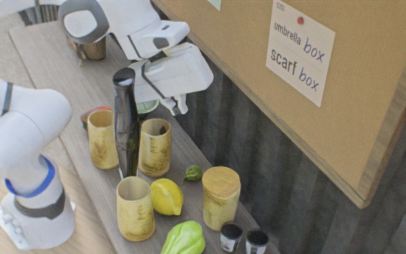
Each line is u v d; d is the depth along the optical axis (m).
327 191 0.881
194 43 1.153
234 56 0.966
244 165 1.117
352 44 0.671
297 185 0.930
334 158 0.777
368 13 0.630
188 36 1.120
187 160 1.267
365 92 0.675
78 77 1.524
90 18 0.868
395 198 0.733
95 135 1.164
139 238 1.057
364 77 0.668
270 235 1.127
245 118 1.036
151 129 1.207
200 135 1.311
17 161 0.999
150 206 1.026
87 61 1.596
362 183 0.730
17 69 3.196
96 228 1.293
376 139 0.680
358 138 0.714
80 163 1.239
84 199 1.367
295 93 0.820
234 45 0.954
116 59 1.614
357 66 0.674
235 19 0.923
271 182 1.016
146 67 0.956
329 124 0.764
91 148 1.206
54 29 1.741
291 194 0.993
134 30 0.869
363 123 0.696
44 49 1.637
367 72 0.661
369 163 0.704
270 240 1.134
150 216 1.042
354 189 0.755
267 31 0.841
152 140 1.141
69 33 0.904
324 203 0.900
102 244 1.256
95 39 0.906
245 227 1.111
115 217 1.113
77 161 1.243
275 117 0.891
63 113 1.097
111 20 0.875
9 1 0.962
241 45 0.930
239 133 1.080
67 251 1.234
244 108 1.028
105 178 1.204
